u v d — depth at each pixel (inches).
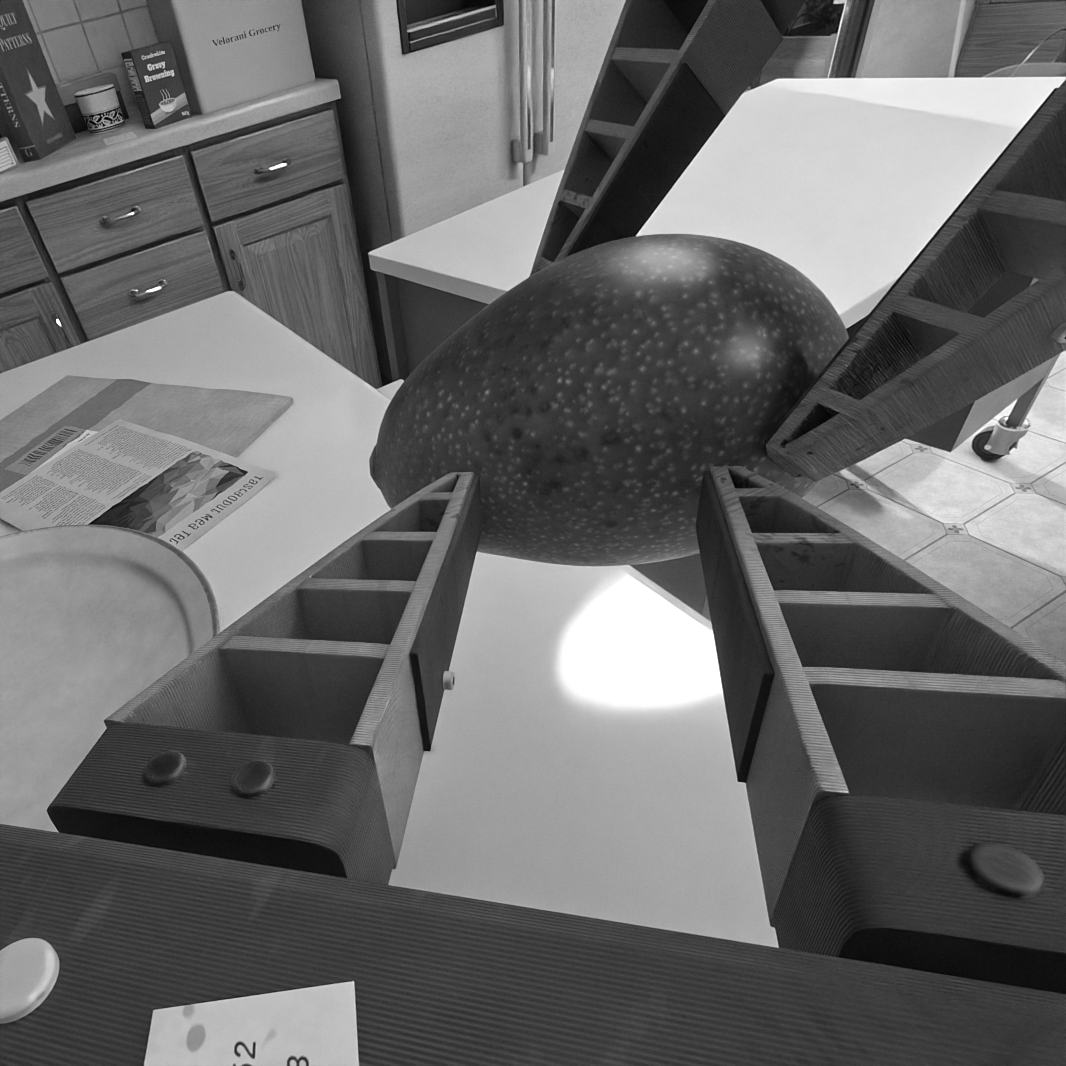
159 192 63.84
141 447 23.57
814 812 2.36
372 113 65.71
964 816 2.18
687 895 10.59
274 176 67.52
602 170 6.83
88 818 2.81
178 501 20.80
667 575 43.73
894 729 2.81
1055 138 3.77
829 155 47.33
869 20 120.30
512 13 63.53
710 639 13.95
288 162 66.37
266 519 19.65
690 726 12.63
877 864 2.11
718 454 4.79
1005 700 2.60
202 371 27.76
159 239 66.03
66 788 2.89
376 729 2.89
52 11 71.22
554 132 69.53
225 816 2.63
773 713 2.88
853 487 66.15
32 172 58.41
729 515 4.01
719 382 4.63
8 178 57.96
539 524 5.60
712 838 11.14
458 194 70.83
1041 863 2.03
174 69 61.31
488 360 5.39
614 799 11.90
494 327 5.46
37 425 26.44
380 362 89.13
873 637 3.24
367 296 79.82
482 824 12.00
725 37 5.80
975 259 4.12
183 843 2.73
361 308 79.41
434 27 61.08
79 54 74.05
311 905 1.98
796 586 3.82
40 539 17.57
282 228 70.58
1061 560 55.85
